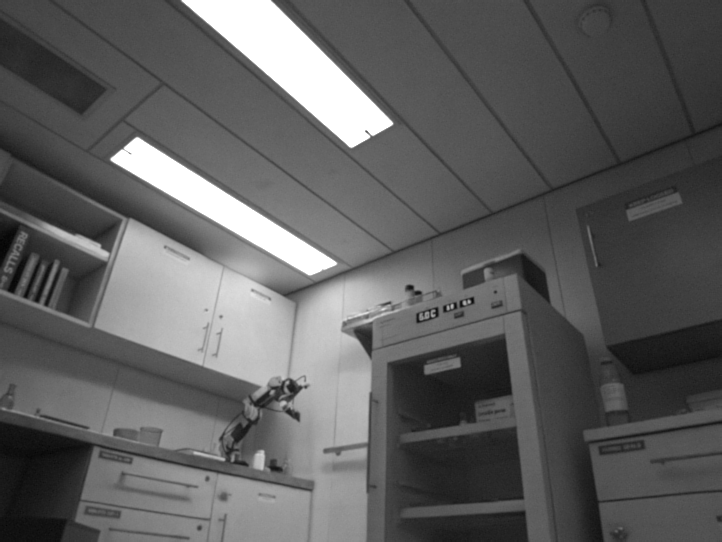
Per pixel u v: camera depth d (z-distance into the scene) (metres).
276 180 2.386
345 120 2.061
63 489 1.802
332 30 1.730
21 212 2.128
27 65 1.863
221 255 2.955
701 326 1.493
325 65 1.844
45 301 2.187
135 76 1.904
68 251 2.305
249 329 2.873
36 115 2.069
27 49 1.804
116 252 2.413
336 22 1.705
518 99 1.958
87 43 1.780
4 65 1.857
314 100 1.980
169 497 1.952
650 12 1.636
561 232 2.276
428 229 2.687
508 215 2.498
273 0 1.637
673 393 1.730
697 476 1.234
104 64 1.857
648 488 1.290
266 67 1.858
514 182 2.358
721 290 1.481
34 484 1.971
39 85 1.934
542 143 2.149
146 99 2.002
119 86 1.944
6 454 2.055
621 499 1.327
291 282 3.205
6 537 1.176
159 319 2.460
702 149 2.030
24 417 1.638
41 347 2.294
